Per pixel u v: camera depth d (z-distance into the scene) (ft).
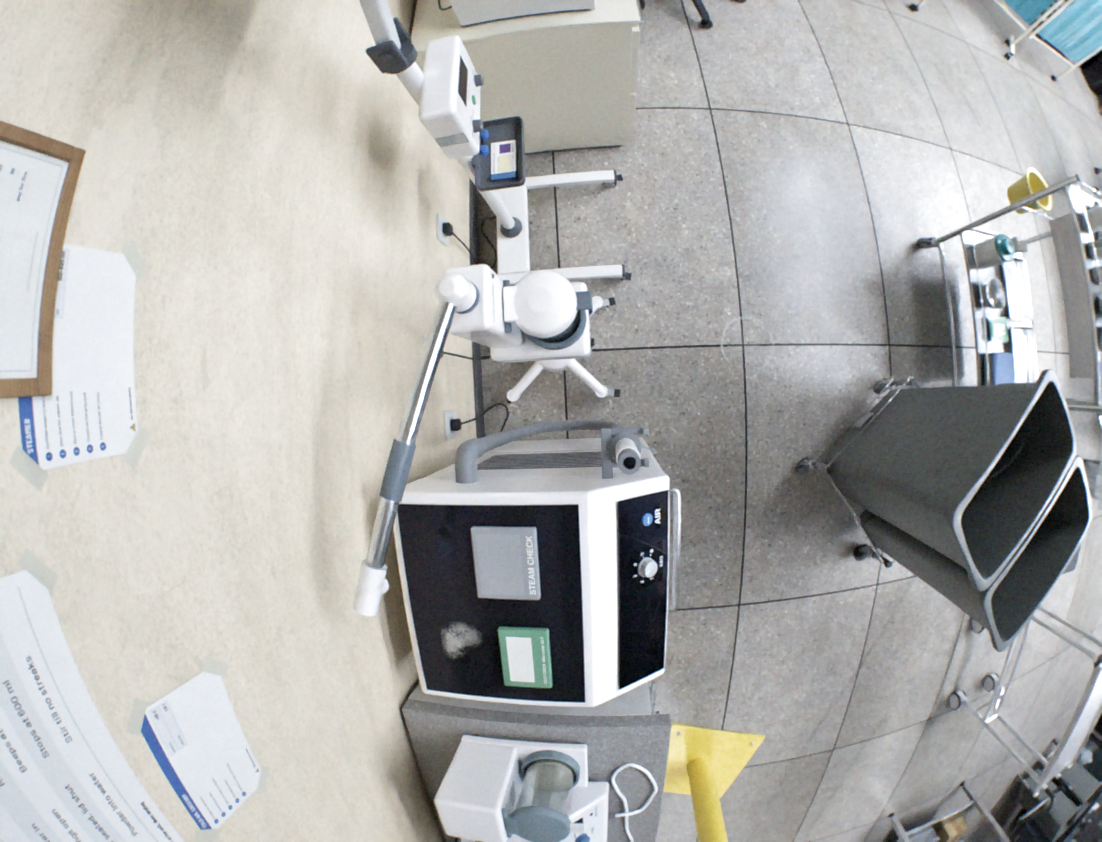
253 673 1.449
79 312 0.790
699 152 4.830
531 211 5.142
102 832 0.362
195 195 1.237
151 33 0.698
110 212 0.845
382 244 2.929
